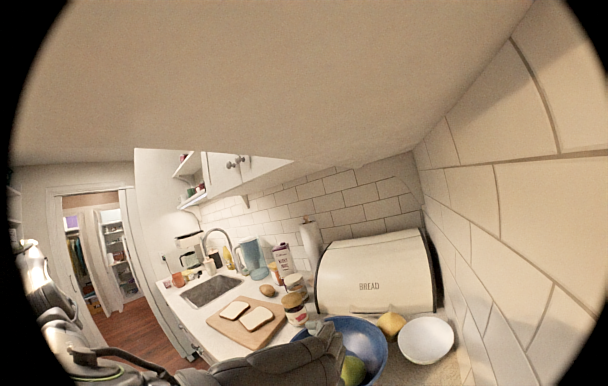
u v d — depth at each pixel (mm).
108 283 1073
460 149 151
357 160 409
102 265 1084
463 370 96
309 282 661
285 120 107
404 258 400
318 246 660
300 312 399
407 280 353
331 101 97
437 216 334
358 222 676
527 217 54
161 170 1110
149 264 817
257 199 931
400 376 159
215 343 316
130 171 1348
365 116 133
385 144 282
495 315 75
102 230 1585
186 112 60
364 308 380
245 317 428
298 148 183
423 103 120
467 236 169
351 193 681
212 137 95
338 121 133
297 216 812
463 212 178
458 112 127
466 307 154
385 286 375
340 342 143
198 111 64
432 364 153
